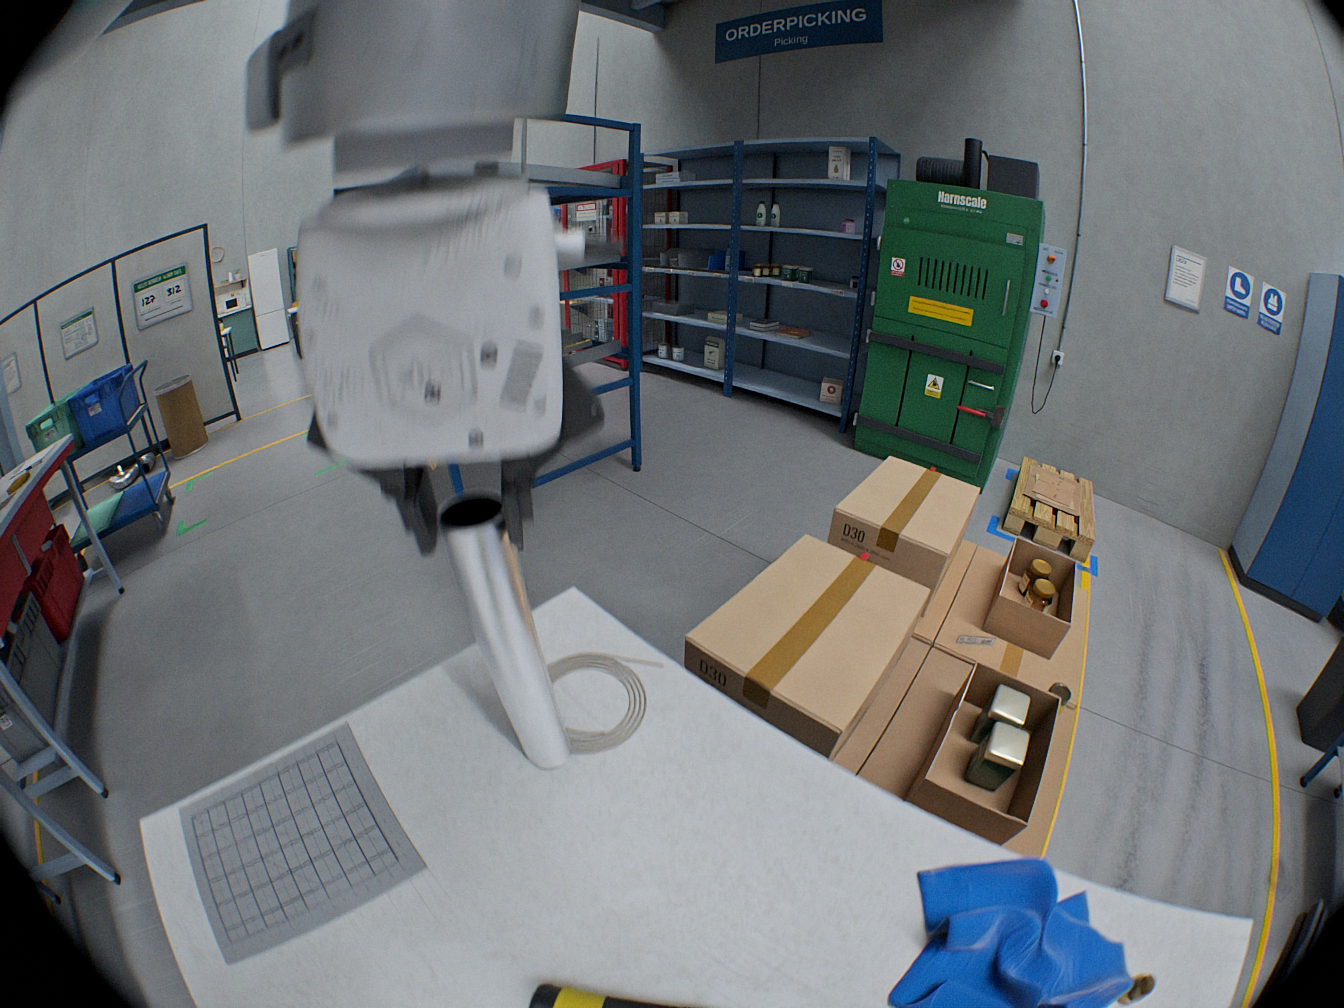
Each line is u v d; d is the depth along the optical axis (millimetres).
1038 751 619
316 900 176
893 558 1059
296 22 55
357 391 143
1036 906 185
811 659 718
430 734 350
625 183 1958
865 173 2793
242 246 5622
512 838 278
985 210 1900
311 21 53
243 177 5033
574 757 353
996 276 1970
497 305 142
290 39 59
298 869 193
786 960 200
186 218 4411
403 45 67
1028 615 901
